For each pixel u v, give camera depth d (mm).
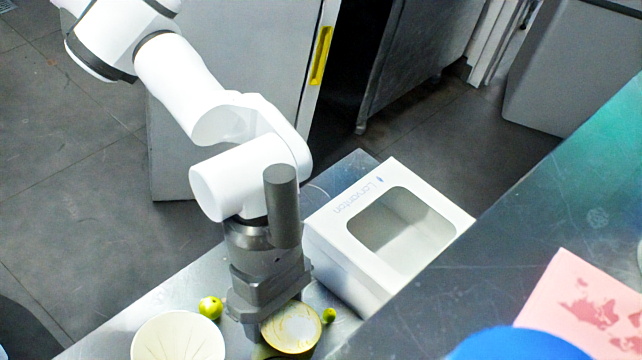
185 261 2121
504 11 2618
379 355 454
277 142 752
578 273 510
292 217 734
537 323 476
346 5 2173
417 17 2226
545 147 2725
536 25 2682
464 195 2488
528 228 547
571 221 559
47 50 2609
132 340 967
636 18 2313
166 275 2079
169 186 2184
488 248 527
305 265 895
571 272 509
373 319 471
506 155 2658
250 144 751
